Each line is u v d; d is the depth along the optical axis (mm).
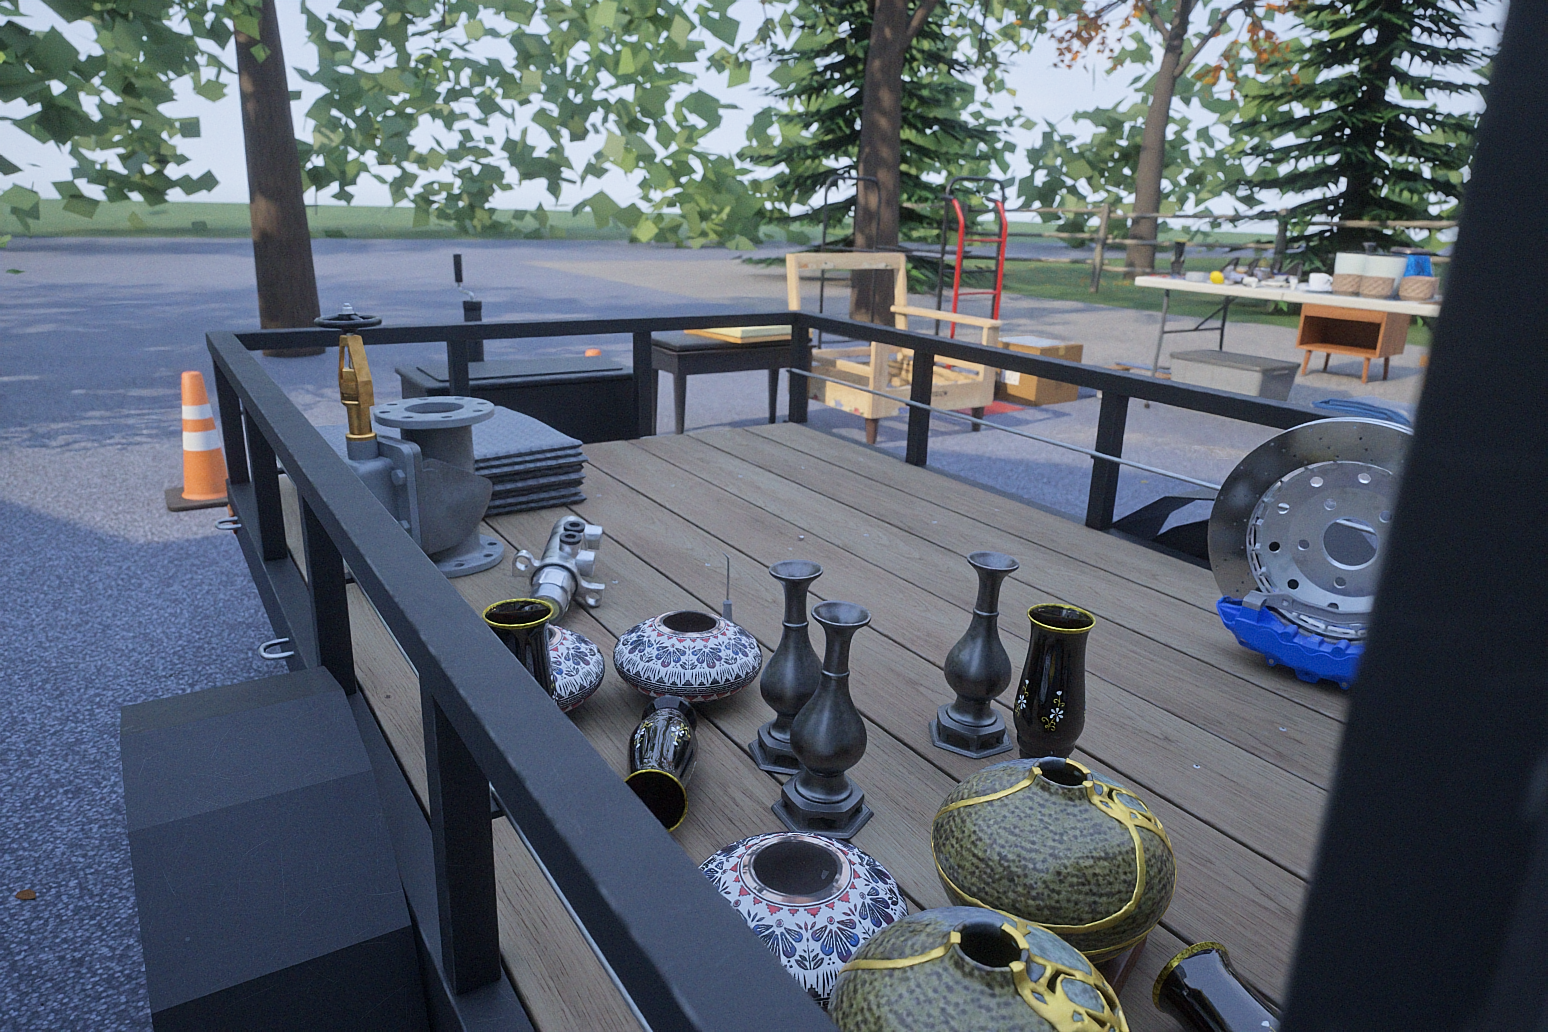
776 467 2531
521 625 1056
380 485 1630
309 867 920
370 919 913
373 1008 898
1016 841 810
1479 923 186
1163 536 2115
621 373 2838
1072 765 868
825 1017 408
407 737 1236
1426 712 188
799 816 1075
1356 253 5004
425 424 1654
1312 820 1127
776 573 1165
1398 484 187
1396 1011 201
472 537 1795
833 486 2380
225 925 870
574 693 1230
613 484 2337
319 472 1153
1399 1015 201
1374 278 4716
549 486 2136
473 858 820
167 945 846
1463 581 180
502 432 2212
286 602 1627
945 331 9143
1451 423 178
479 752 640
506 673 690
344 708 1063
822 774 1074
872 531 2067
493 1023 820
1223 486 1509
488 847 825
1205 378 5708
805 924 801
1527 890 183
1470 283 173
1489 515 175
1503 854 181
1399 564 189
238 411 2217
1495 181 167
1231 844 1080
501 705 647
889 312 8967
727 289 12555
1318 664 1421
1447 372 178
